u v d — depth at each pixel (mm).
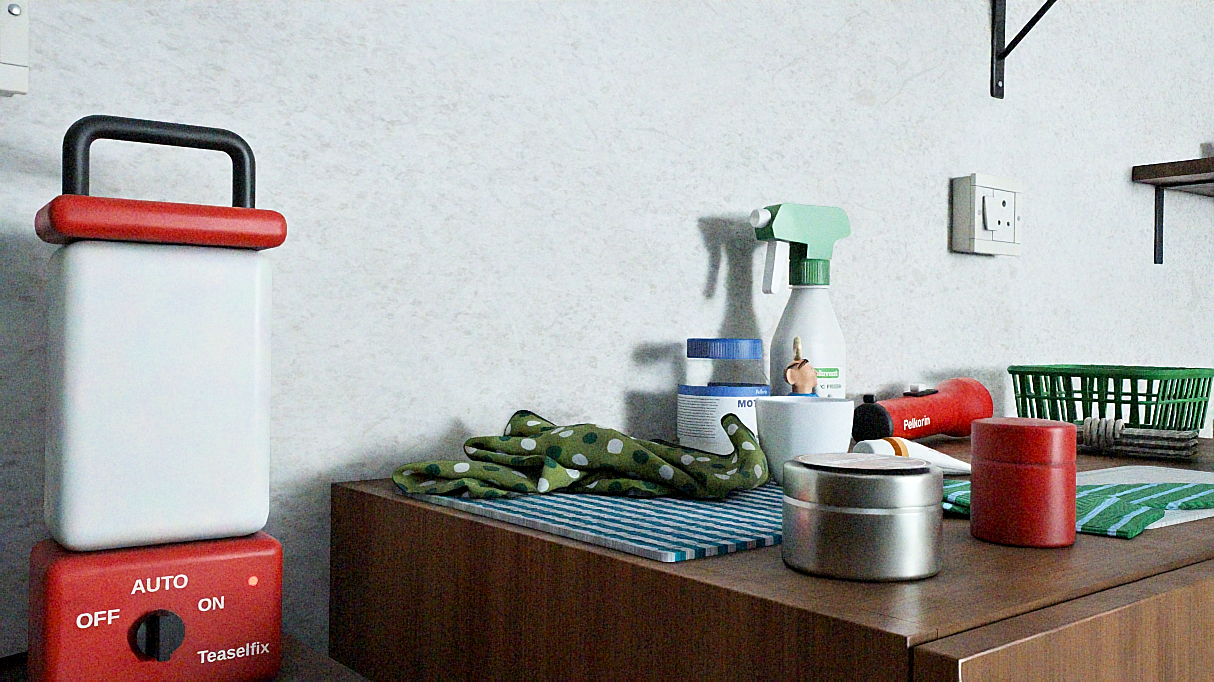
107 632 505
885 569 444
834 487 449
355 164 726
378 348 738
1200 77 1597
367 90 731
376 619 664
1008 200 1205
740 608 427
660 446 657
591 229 858
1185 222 1570
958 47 1191
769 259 913
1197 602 471
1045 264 1317
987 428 537
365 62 730
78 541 504
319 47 709
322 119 710
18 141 597
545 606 528
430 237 763
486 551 569
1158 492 677
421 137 758
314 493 709
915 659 365
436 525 609
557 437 655
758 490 677
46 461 532
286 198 695
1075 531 539
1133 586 461
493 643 563
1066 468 527
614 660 487
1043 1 1307
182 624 518
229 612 536
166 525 524
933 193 1163
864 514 445
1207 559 524
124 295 512
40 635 498
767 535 526
